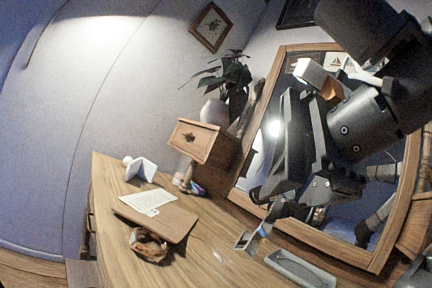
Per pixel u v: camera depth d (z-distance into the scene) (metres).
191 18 0.705
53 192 0.438
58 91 0.404
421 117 0.054
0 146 0.230
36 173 0.375
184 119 0.686
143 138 0.710
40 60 0.310
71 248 0.485
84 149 0.523
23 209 0.314
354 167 0.116
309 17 0.718
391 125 0.074
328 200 0.156
